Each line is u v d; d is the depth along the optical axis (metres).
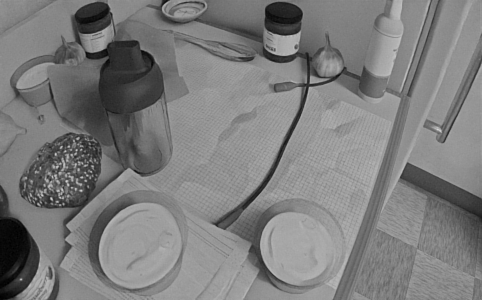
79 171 0.372
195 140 0.453
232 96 0.516
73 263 0.319
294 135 0.465
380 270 1.297
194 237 0.329
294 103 0.510
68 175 0.365
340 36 0.592
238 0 0.662
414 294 1.224
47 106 0.495
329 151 0.448
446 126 0.605
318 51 0.543
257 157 0.437
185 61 0.575
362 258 0.349
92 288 0.314
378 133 0.474
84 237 0.321
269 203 0.392
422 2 0.475
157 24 0.666
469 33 1.065
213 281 0.295
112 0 0.631
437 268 1.294
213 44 0.595
